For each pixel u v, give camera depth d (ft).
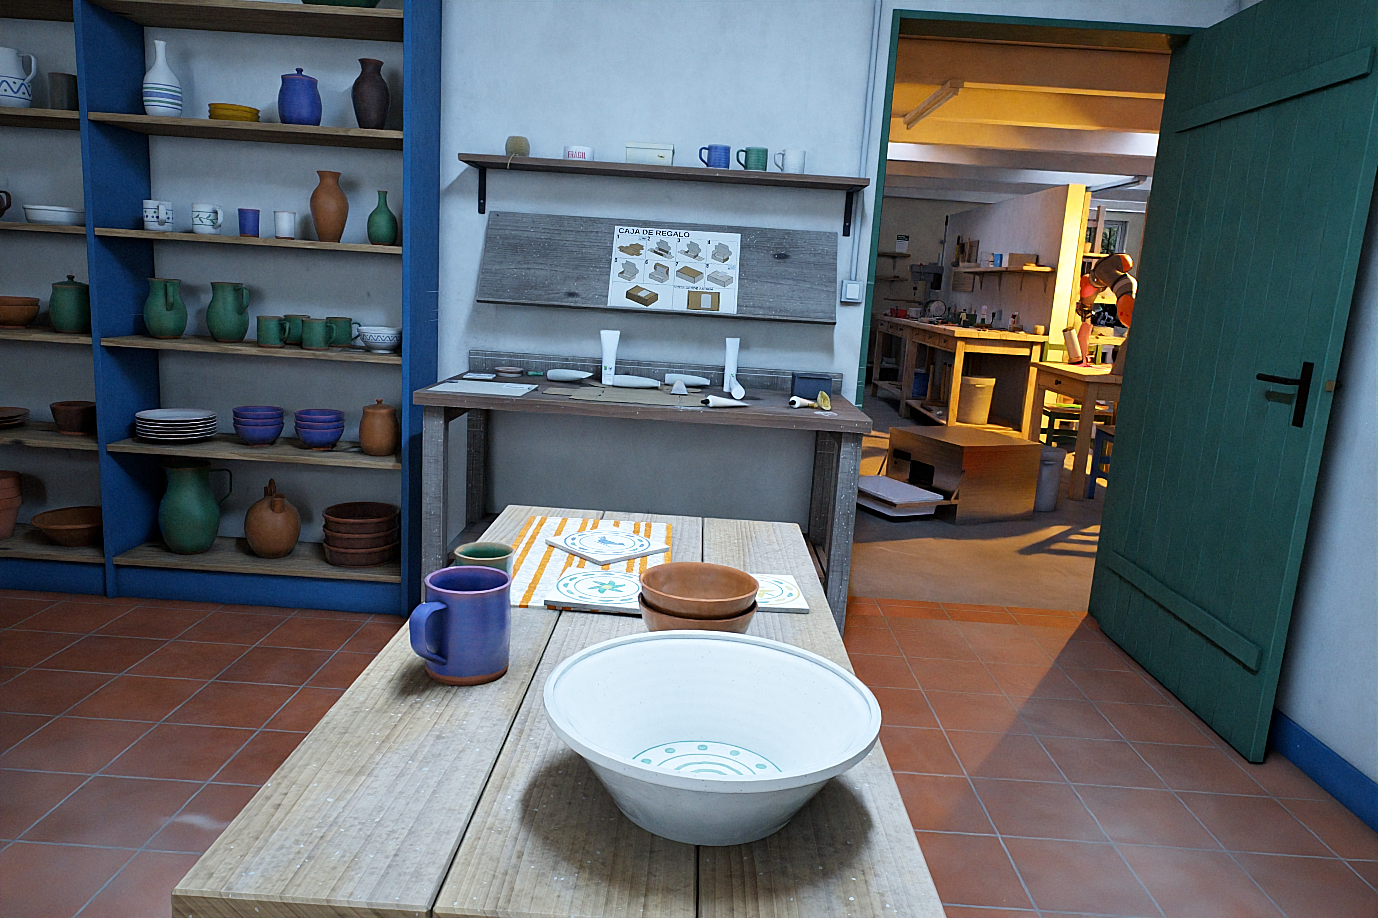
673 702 2.703
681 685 2.729
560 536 4.584
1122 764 7.970
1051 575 13.324
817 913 2.013
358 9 9.089
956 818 6.990
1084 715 8.871
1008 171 31.100
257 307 10.687
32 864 5.831
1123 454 11.046
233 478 11.069
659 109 10.199
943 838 6.723
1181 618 9.269
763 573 4.342
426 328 10.231
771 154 10.263
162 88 9.573
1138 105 20.440
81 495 11.145
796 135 10.221
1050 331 23.002
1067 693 9.345
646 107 10.197
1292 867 6.636
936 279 32.914
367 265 10.574
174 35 10.155
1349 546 7.717
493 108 10.231
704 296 10.102
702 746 2.641
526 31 10.076
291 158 10.372
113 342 9.745
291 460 9.943
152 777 6.865
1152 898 6.190
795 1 9.967
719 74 10.119
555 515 5.135
